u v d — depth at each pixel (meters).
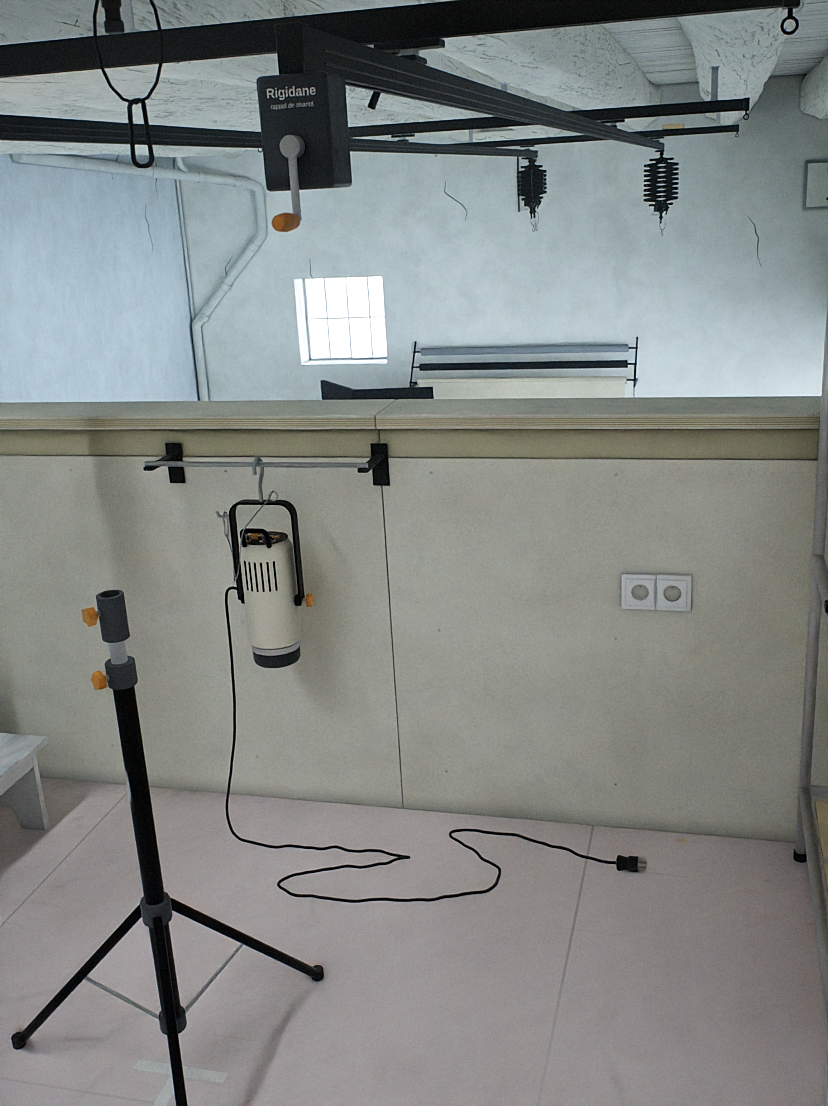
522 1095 1.995
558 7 1.769
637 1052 2.077
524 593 2.653
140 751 1.879
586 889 2.556
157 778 3.092
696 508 2.489
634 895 2.525
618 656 2.645
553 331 14.682
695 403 2.507
